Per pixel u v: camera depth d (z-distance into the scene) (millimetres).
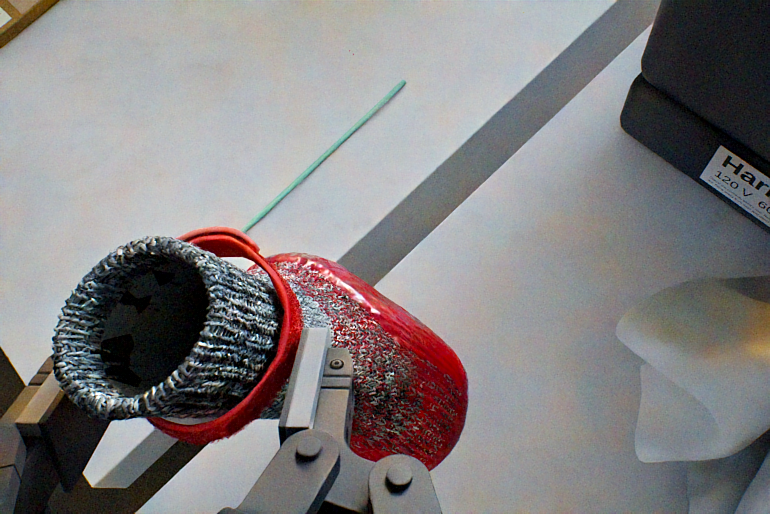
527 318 300
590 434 277
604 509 266
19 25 416
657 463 269
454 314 306
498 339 298
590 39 369
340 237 330
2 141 388
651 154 321
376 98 359
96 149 375
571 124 334
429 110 351
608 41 482
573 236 311
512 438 282
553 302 301
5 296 348
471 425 286
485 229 320
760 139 249
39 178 373
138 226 351
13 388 1324
